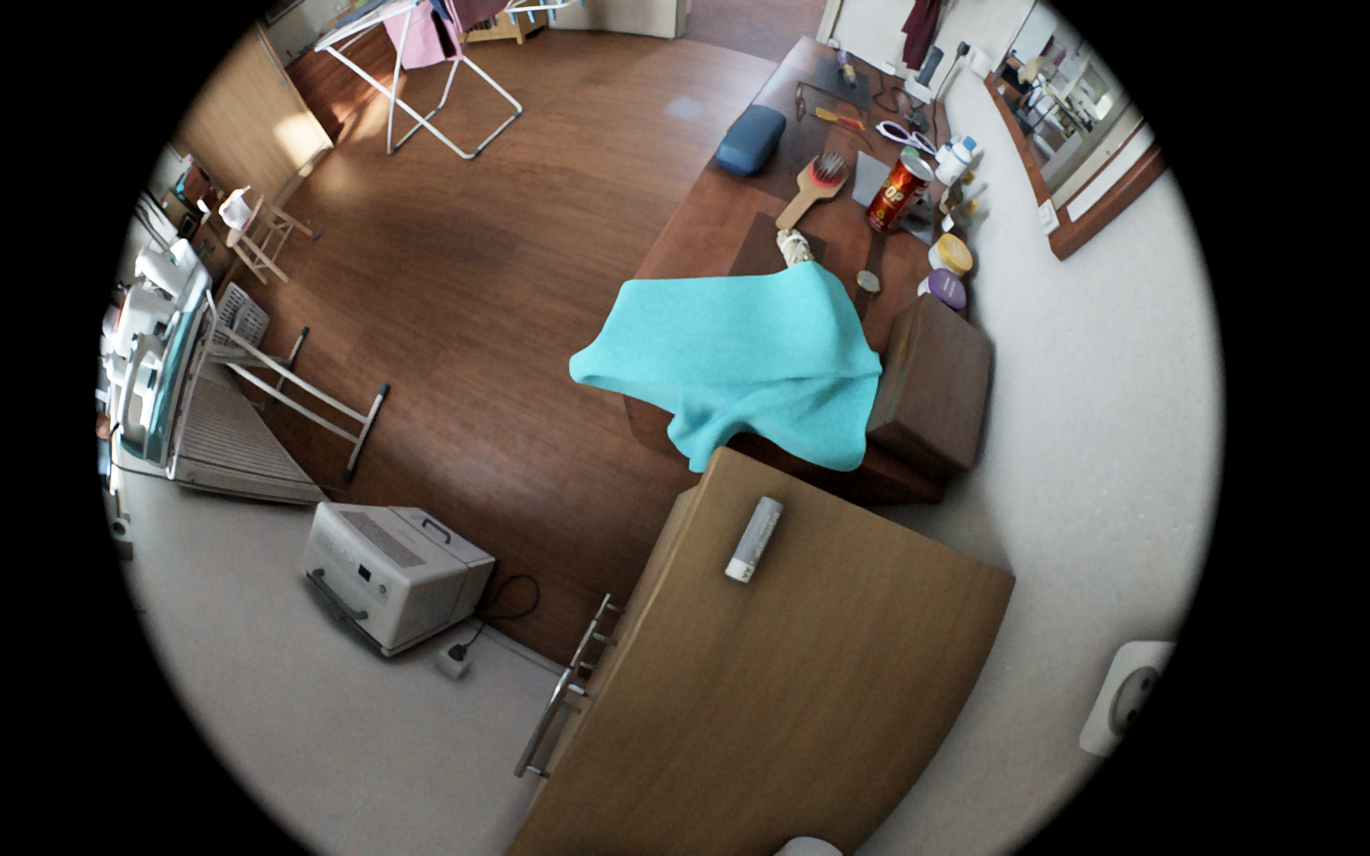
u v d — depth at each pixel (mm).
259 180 1110
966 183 409
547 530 1073
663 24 1658
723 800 172
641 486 1111
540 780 429
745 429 452
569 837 157
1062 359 230
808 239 449
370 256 1296
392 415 1136
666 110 1518
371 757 281
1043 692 115
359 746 285
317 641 437
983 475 319
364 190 1409
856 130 526
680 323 412
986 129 408
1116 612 86
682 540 219
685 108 1527
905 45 802
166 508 257
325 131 1478
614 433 1145
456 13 611
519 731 579
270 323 1221
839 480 496
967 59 390
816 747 183
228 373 1126
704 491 226
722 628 207
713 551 218
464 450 1118
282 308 1241
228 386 1035
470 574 857
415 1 499
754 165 442
